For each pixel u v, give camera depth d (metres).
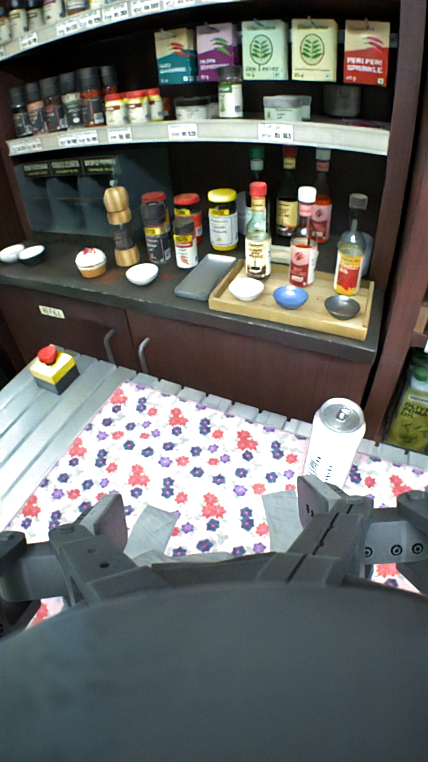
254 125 0.586
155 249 0.768
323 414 0.444
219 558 0.429
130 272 0.750
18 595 0.089
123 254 0.792
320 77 0.545
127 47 0.761
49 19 0.562
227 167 0.897
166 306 0.682
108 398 0.703
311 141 0.568
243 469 0.576
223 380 0.781
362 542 0.086
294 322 0.609
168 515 0.514
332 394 0.681
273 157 0.835
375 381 0.636
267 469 0.574
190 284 0.729
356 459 0.575
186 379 0.829
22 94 0.727
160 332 0.766
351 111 0.636
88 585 0.060
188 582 0.073
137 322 0.775
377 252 0.646
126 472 0.578
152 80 0.805
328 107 0.648
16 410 0.687
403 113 0.477
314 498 0.125
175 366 0.816
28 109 0.733
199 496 0.543
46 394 0.718
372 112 0.676
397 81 0.448
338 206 0.850
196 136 0.636
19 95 0.724
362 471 0.558
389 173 0.548
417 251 0.465
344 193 0.823
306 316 0.596
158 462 0.592
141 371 0.881
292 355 0.662
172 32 0.574
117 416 0.668
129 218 0.754
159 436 0.632
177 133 0.645
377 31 0.456
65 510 0.526
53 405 0.697
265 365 0.704
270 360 0.691
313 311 0.631
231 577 0.074
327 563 0.060
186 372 0.814
